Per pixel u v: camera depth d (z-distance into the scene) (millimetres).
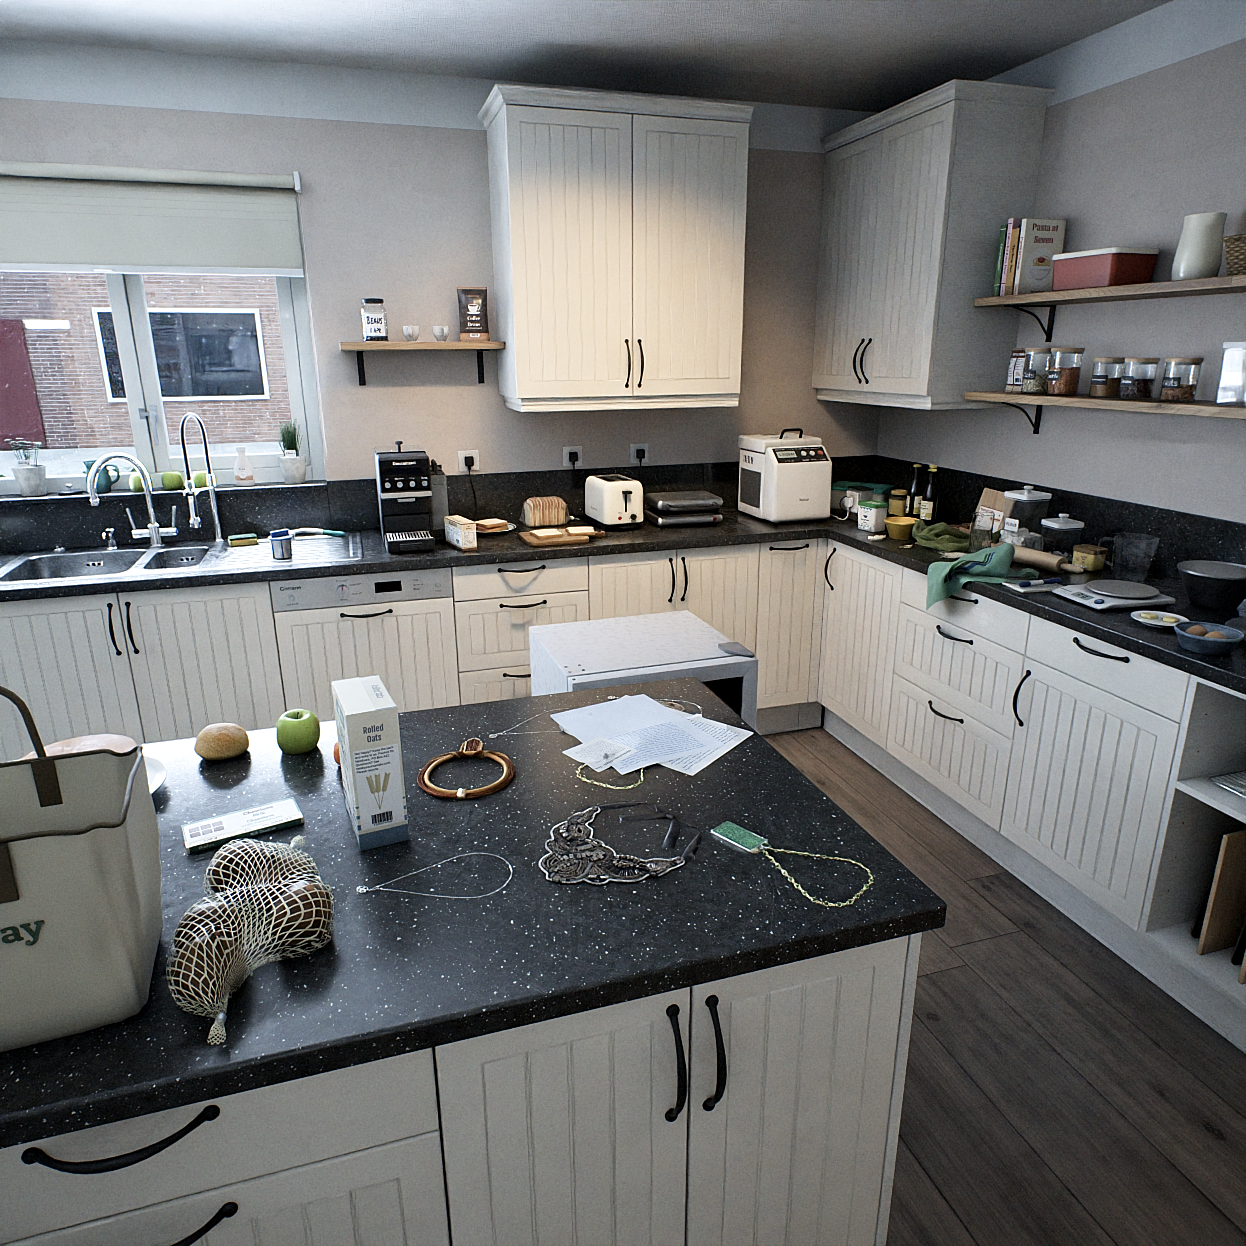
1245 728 2055
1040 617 2365
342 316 3214
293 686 2951
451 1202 1005
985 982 2235
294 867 1067
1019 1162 1739
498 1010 924
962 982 2236
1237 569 2372
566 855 1193
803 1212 1202
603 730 1590
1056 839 2412
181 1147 877
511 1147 1009
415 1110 952
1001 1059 1992
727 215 3170
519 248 2985
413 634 3030
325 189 3082
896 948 1110
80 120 2816
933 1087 1918
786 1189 1177
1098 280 2566
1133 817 2157
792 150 3549
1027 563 2772
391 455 2994
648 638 2274
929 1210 1643
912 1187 1689
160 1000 933
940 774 2884
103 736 1406
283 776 1427
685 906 1085
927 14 2564
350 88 3019
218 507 3195
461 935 1034
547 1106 1008
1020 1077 1942
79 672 2735
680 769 1440
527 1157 1021
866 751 3438
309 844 1229
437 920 1062
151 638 2769
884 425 3992
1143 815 2128
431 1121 963
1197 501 2548
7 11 2493
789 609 3468
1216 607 2303
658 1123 1070
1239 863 2016
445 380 3390
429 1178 985
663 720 1626
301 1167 931
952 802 2949
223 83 2905
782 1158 1157
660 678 2041
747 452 3600
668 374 3273
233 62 2897
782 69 3054
